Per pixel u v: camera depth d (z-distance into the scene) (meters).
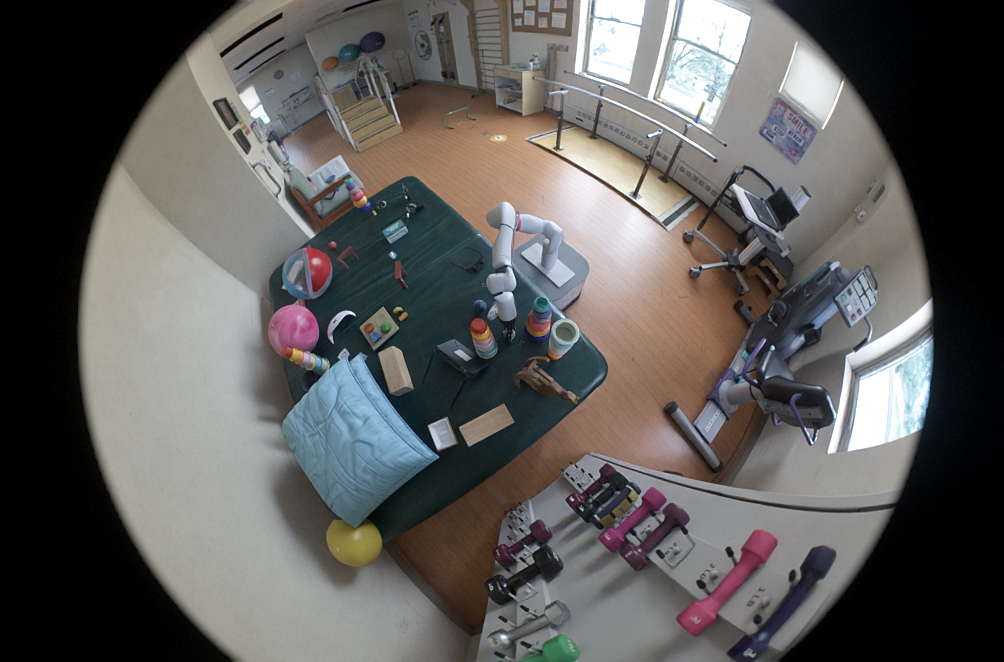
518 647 0.218
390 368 1.031
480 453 0.970
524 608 0.284
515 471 1.376
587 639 0.191
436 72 3.975
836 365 0.734
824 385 0.788
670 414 1.379
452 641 0.711
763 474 0.897
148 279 0.349
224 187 0.764
